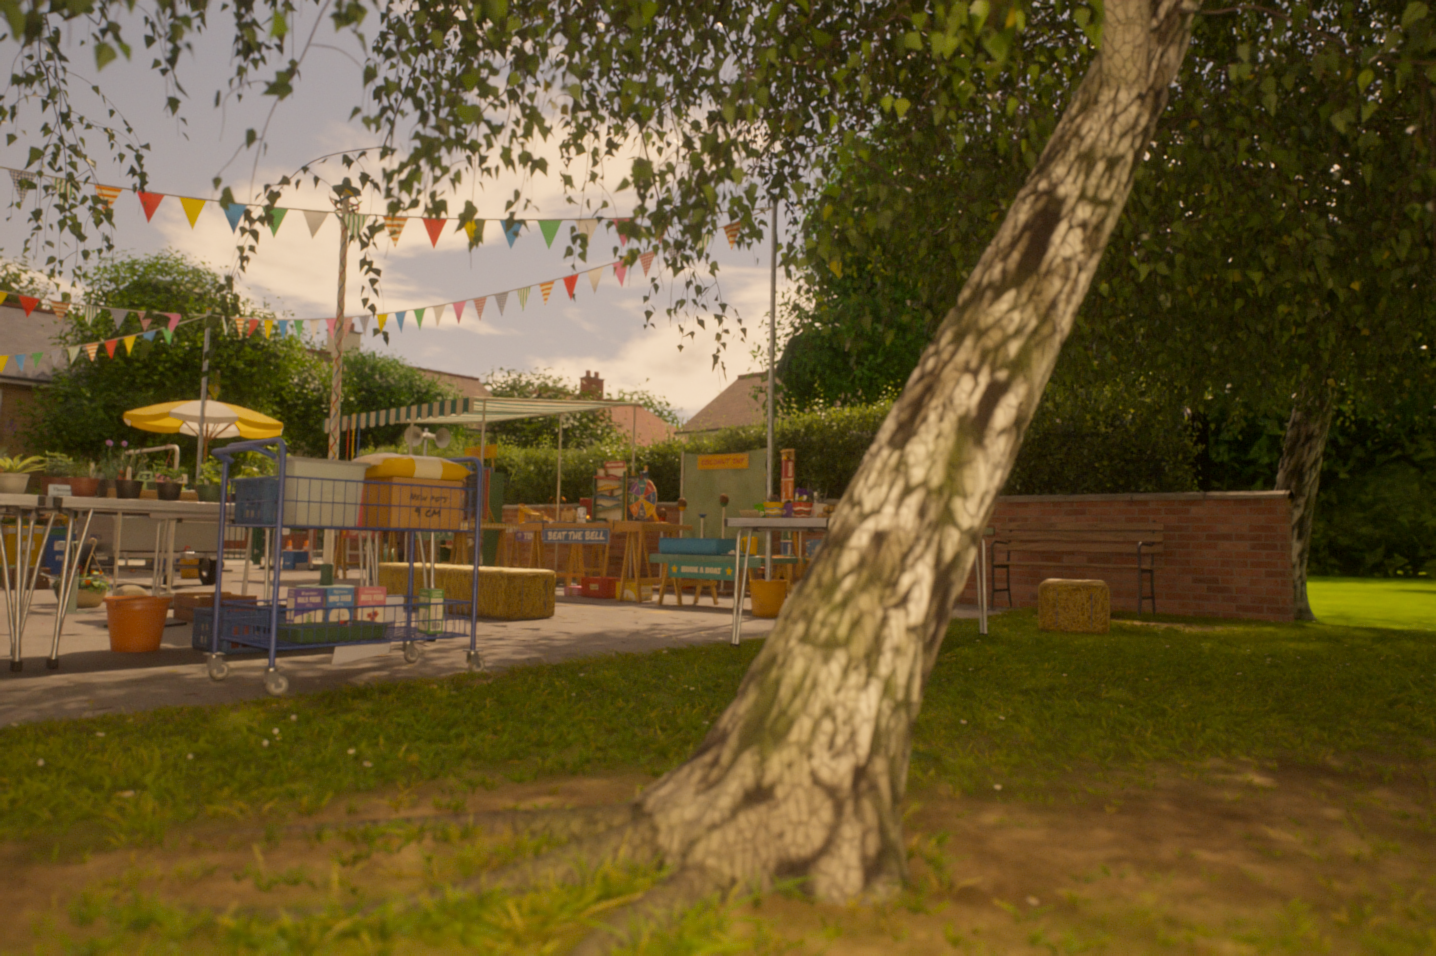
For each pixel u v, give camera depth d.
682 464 11.654
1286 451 8.633
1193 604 8.168
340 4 1.744
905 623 1.723
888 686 1.689
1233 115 3.374
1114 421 9.003
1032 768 2.422
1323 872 1.671
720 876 1.471
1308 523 8.543
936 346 2.058
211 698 3.198
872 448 1.950
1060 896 1.528
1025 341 1.995
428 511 3.774
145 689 3.352
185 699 3.168
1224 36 6.748
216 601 3.592
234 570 14.414
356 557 17.803
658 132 3.176
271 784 2.111
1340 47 5.136
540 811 1.795
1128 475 9.197
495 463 15.994
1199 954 1.314
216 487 4.312
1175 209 3.428
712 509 11.262
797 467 11.585
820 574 1.803
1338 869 1.689
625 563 8.805
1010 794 2.160
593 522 9.341
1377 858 1.755
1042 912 1.459
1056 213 2.167
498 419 14.272
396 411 11.441
